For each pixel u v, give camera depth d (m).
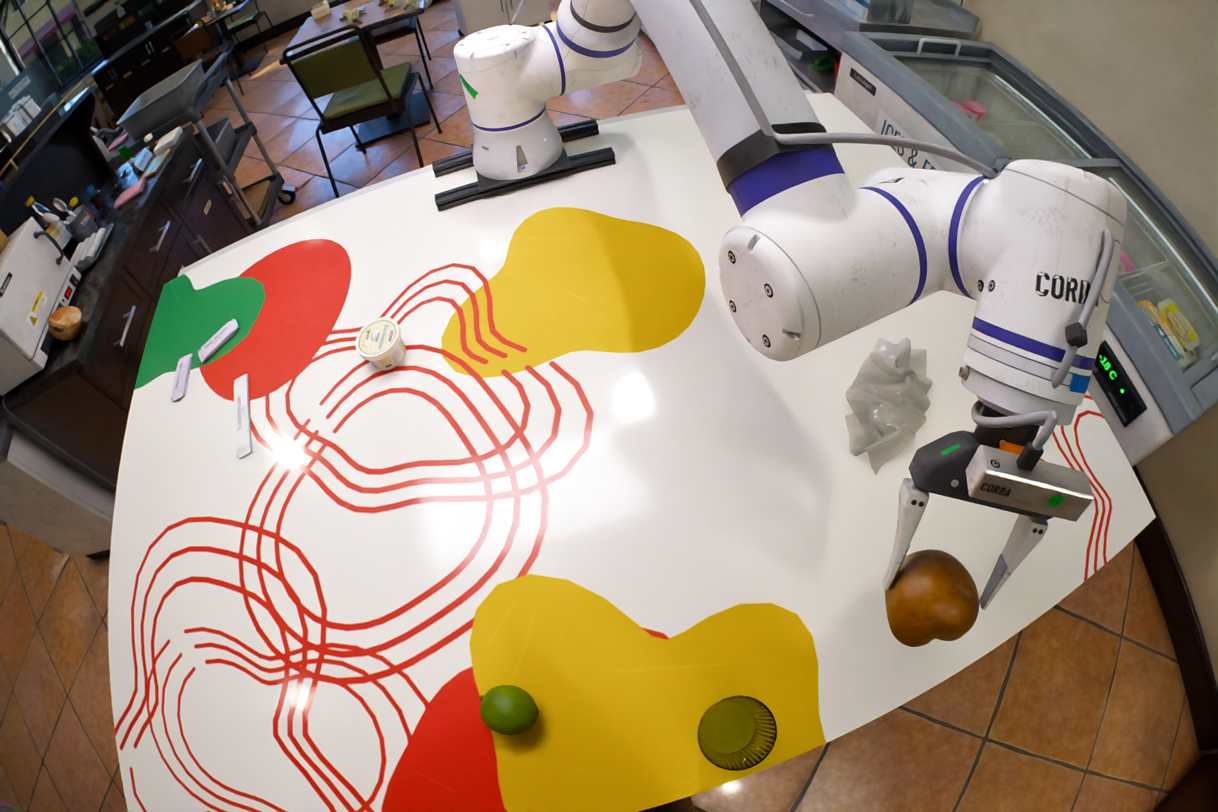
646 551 0.691
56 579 1.326
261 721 0.565
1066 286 0.255
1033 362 0.278
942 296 0.885
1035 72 1.209
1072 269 0.251
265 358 0.899
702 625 0.636
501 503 0.735
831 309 0.326
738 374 0.821
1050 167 0.247
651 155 1.122
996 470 0.271
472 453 0.776
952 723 1.079
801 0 1.522
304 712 0.578
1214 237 0.779
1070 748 0.959
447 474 0.761
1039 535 0.330
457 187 1.061
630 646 0.628
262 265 1.044
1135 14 0.733
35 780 0.824
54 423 0.892
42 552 1.385
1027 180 0.264
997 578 0.359
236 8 3.110
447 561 0.694
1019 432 0.311
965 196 0.320
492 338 0.882
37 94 2.187
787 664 0.602
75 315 0.810
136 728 0.527
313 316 0.943
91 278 0.940
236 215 1.695
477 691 0.603
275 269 1.030
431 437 0.793
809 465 0.738
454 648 0.632
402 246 1.021
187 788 0.489
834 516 0.697
